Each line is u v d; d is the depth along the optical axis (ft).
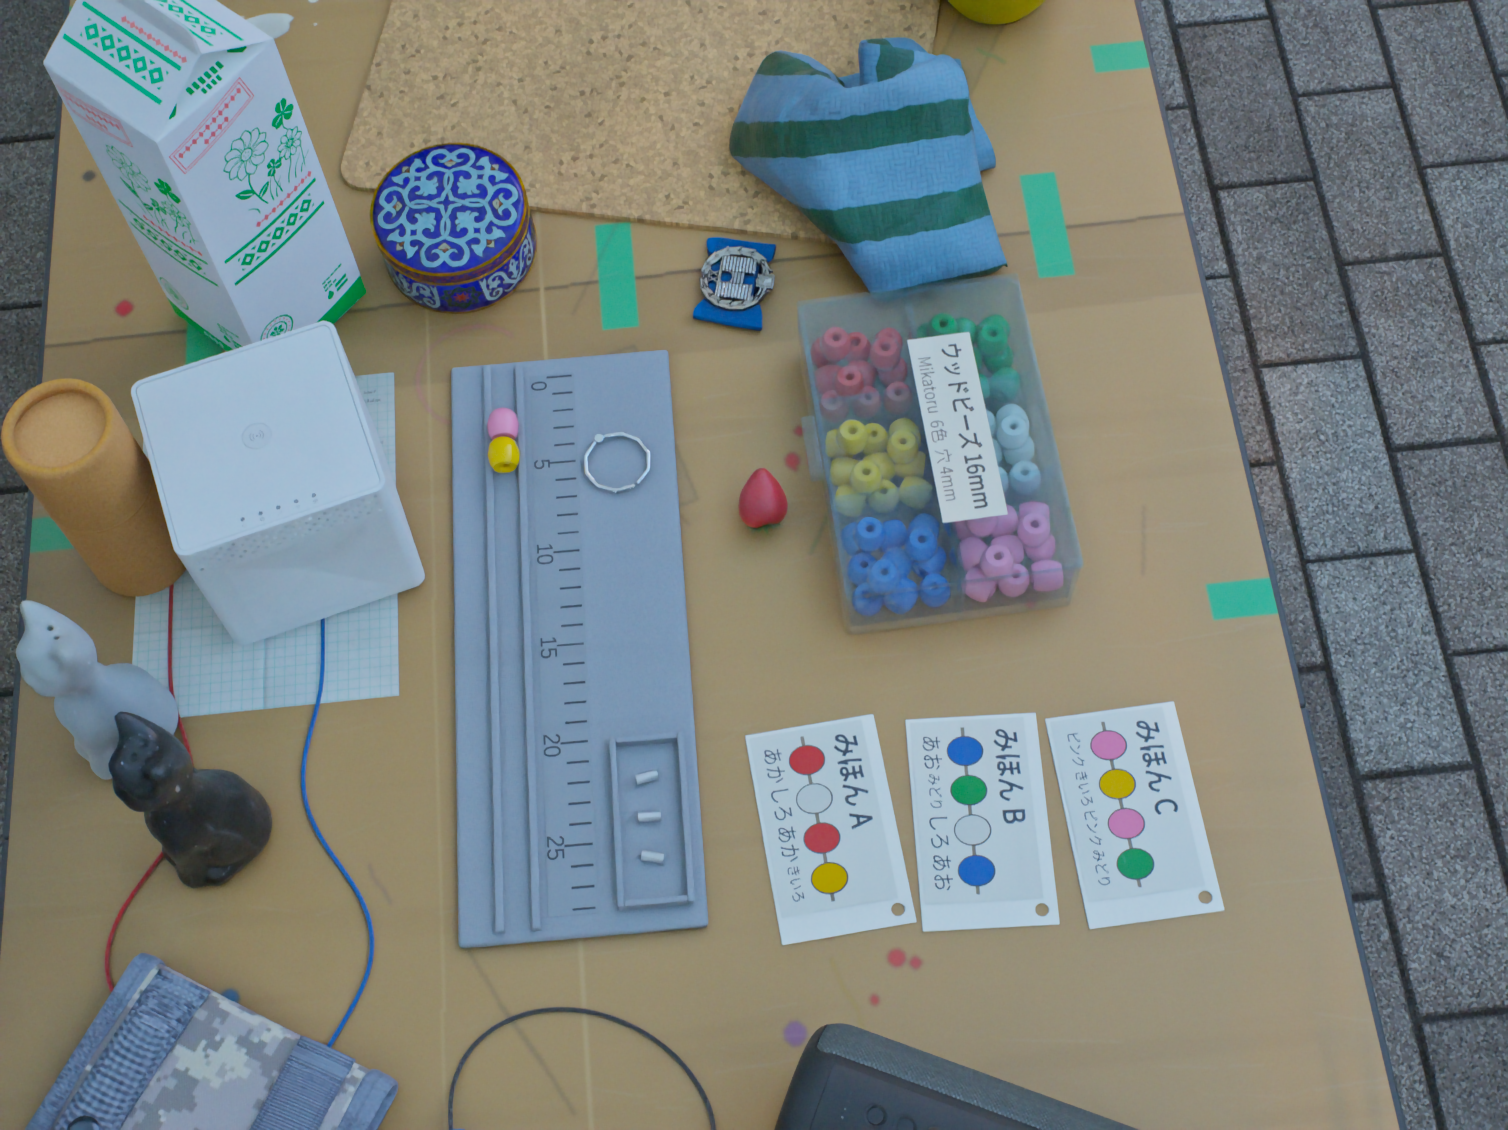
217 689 3.074
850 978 2.843
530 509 3.177
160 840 2.797
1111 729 2.991
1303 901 2.870
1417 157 6.268
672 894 2.890
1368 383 5.913
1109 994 2.820
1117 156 3.463
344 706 3.056
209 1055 2.764
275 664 3.090
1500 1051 5.032
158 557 3.074
